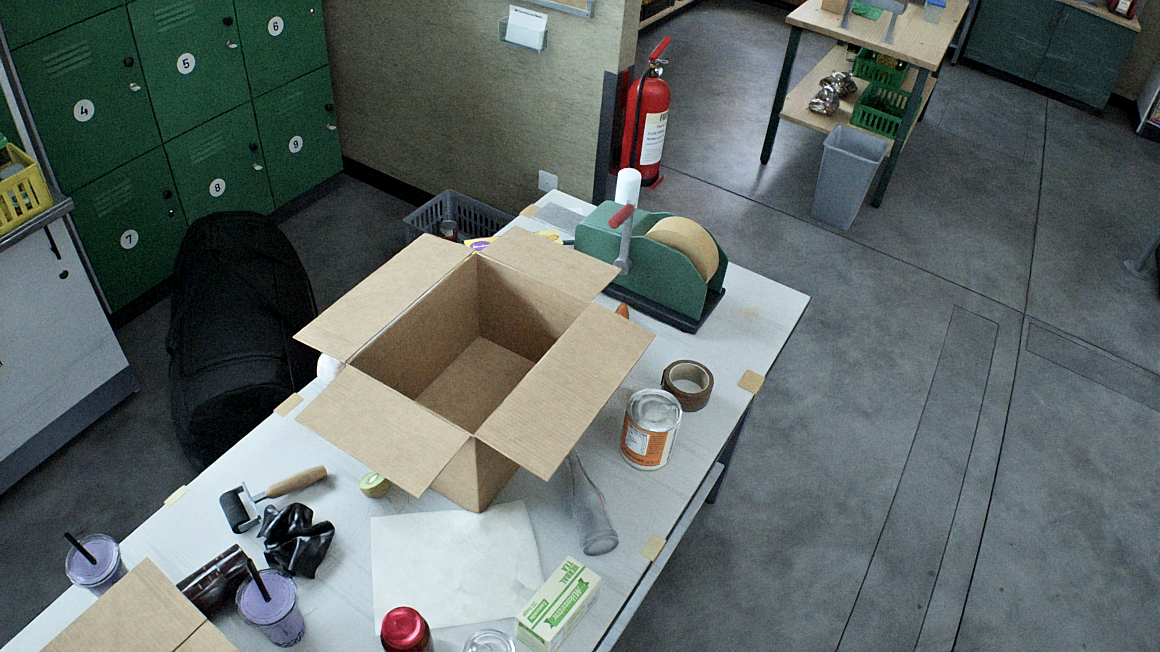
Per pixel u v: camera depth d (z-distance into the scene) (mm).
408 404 1090
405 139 3127
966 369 2782
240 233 2352
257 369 1920
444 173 3111
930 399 2648
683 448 1349
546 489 1262
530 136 2723
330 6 2915
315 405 1082
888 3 3031
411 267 1336
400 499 1223
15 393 1908
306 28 2776
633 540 1197
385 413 1077
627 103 2416
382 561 1130
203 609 974
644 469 1302
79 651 705
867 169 3179
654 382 1470
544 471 1028
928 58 3077
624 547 1186
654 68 2326
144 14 2139
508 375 1449
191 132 2514
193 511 1161
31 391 1959
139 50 2182
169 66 2313
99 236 2337
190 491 1190
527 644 1042
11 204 1535
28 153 1705
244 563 1025
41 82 1922
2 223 1531
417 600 1086
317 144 3115
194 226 2398
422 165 3161
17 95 1910
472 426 1347
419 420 1071
